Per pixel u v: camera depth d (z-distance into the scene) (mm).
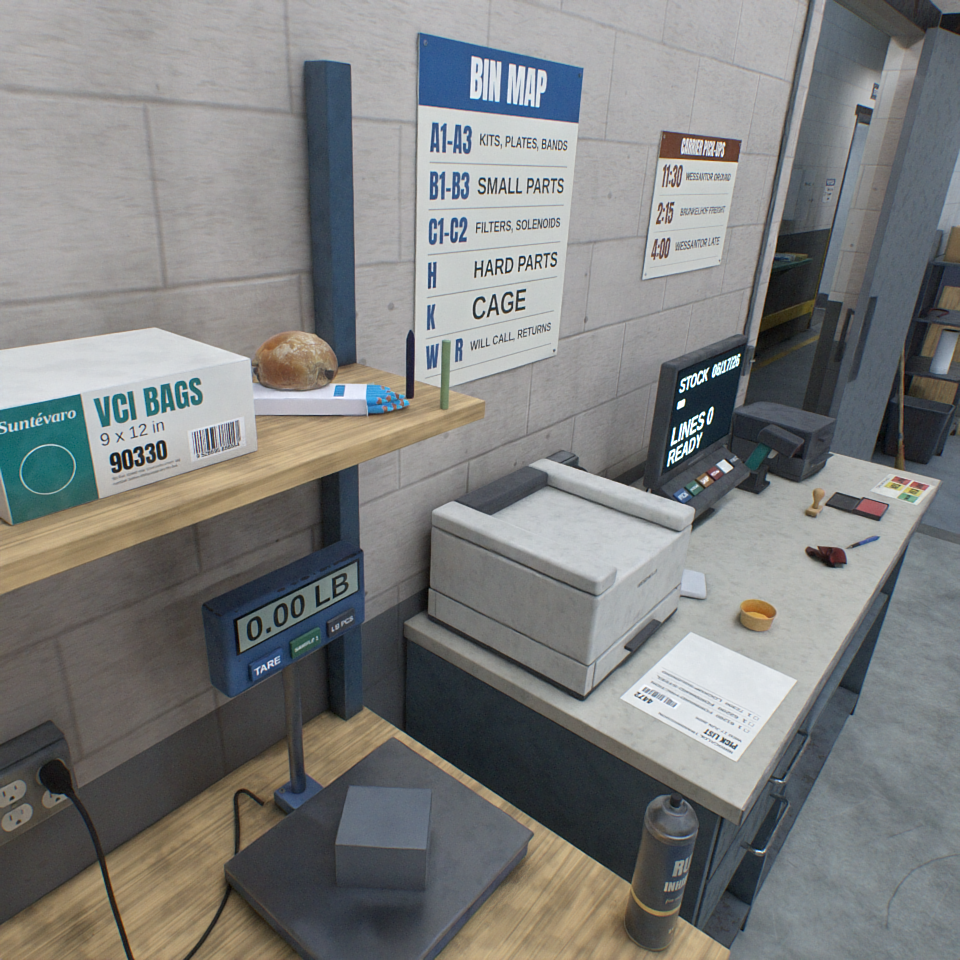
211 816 1149
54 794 926
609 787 1259
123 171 826
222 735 1196
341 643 1287
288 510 1165
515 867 1093
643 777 1203
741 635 1505
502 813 1115
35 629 901
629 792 1233
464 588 1405
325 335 1075
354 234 1107
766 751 1209
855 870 2111
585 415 1844
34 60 731
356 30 1007
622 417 2014
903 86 3427
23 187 755
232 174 928
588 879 1080
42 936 966
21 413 585
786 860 2131
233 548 1102
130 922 989
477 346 1412
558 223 1502
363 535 1322
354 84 1030
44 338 812
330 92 941
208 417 719
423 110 1135
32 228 772
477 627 1414
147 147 838
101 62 777
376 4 1020
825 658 1447
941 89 3156
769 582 1702
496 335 1449
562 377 1703
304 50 955
